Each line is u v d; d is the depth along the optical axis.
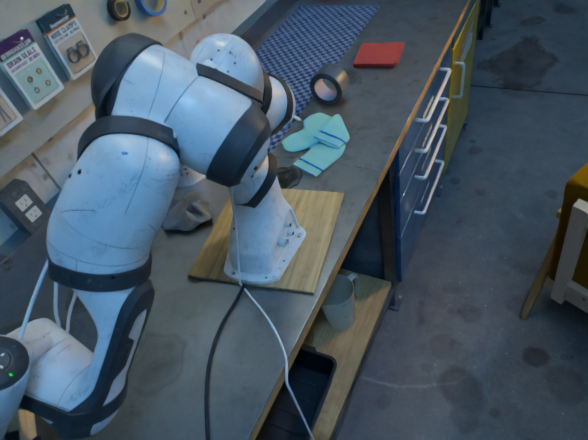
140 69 0.485
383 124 1.329
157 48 0.505
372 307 1.743
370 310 1.735
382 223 1.568
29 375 0.562
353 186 1.171
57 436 0.848
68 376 0.571
